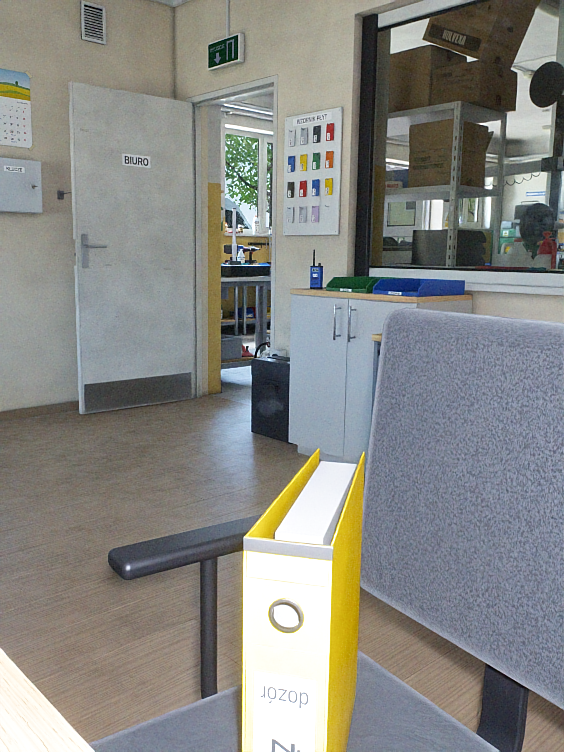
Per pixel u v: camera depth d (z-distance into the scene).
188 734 0.813
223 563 2.349
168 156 4.569
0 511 2.784
